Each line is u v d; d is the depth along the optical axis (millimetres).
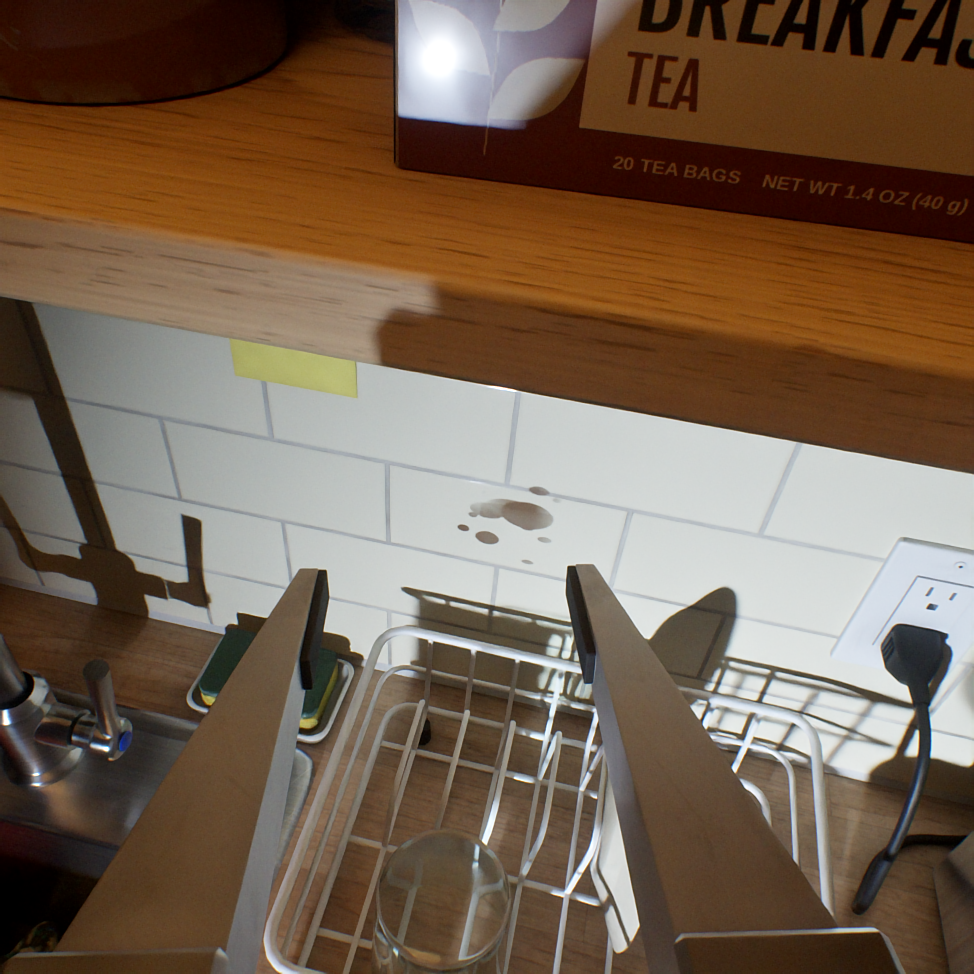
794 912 121
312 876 492
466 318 162
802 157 174
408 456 514
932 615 498
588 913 549
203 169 185
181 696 647
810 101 167
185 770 145
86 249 171
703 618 553
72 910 646
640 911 139
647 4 160
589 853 492
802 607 526
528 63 171
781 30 159
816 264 170
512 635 611
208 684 619
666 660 591
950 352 149
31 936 641
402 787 580
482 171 188
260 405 513
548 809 498
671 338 155
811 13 157
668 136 176
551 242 170
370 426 505
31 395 553
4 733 546
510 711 602
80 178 179
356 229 169
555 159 183
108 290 177
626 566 536
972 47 156
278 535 594
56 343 516
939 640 500
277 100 217
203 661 671
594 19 164
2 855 609
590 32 165
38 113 202
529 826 565
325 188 182
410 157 188
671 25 162
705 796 140
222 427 533
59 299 181
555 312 156
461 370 170
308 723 615
